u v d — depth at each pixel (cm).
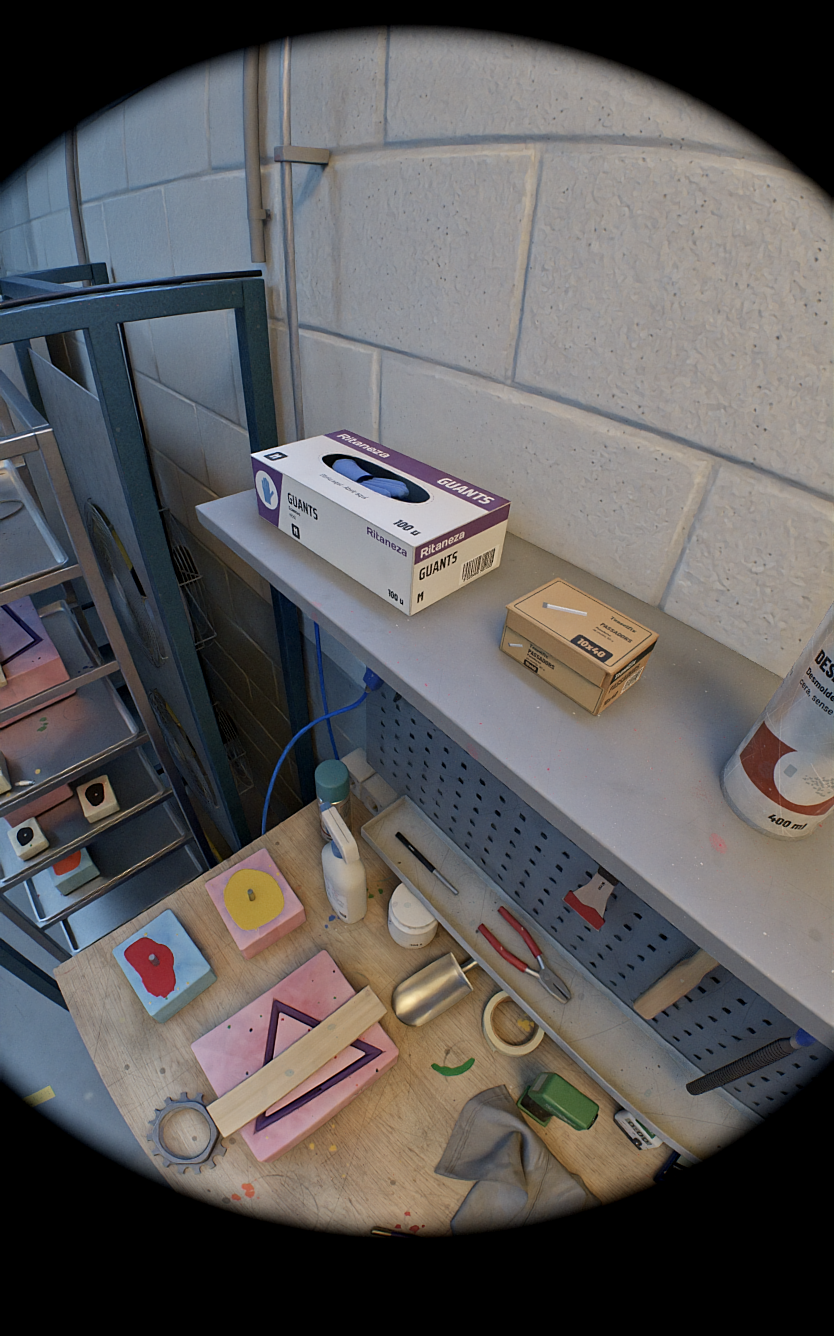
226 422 98.3
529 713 36.1
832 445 31.5
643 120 30.3
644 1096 64.0
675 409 38.6
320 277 61.9
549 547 53.3
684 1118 61.0
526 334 45.3
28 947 160.9
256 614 128.6
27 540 87.7
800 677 25.5
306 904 97.3
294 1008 76.3
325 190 55.0
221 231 73.5
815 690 24.4
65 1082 130.5
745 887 26.7
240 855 104.1
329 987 79.0
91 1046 75.0
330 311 63.3
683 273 33.8
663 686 38.8
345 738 117.6
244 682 162.6
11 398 76.9
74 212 113.8
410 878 89.1
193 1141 66.3
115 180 94.0
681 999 62.2
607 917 67.3
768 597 38.9
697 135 28.4
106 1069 72.6
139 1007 80.9
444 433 57.7
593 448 45.2
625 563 47.5
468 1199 61.8
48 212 137.4
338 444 55.0
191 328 93.6
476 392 52.1
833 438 31.3
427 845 93.9
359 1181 64.2
